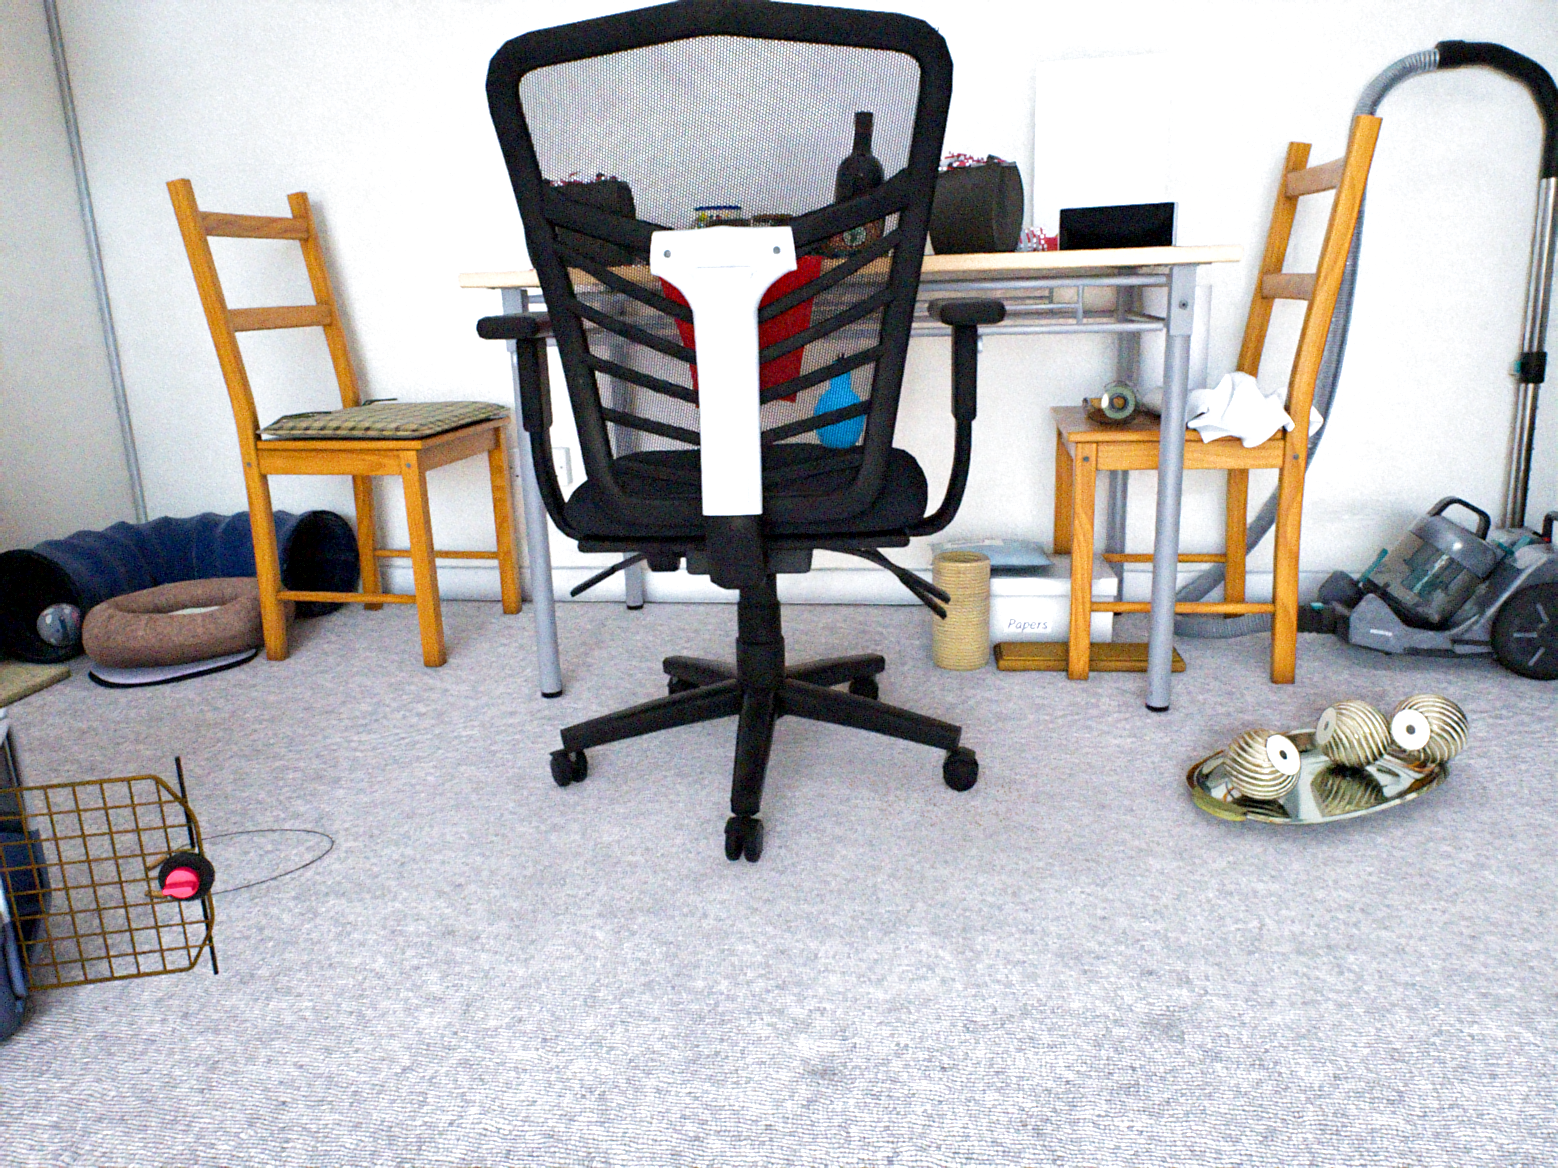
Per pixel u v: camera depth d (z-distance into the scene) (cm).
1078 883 137.0
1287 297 203.4
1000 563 217.9
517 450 259.0
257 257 260.0
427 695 208.3
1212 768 162.5
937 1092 102.8
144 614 221.6
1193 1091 101.9
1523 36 211.9
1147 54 222.0
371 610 265.4
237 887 142.7
